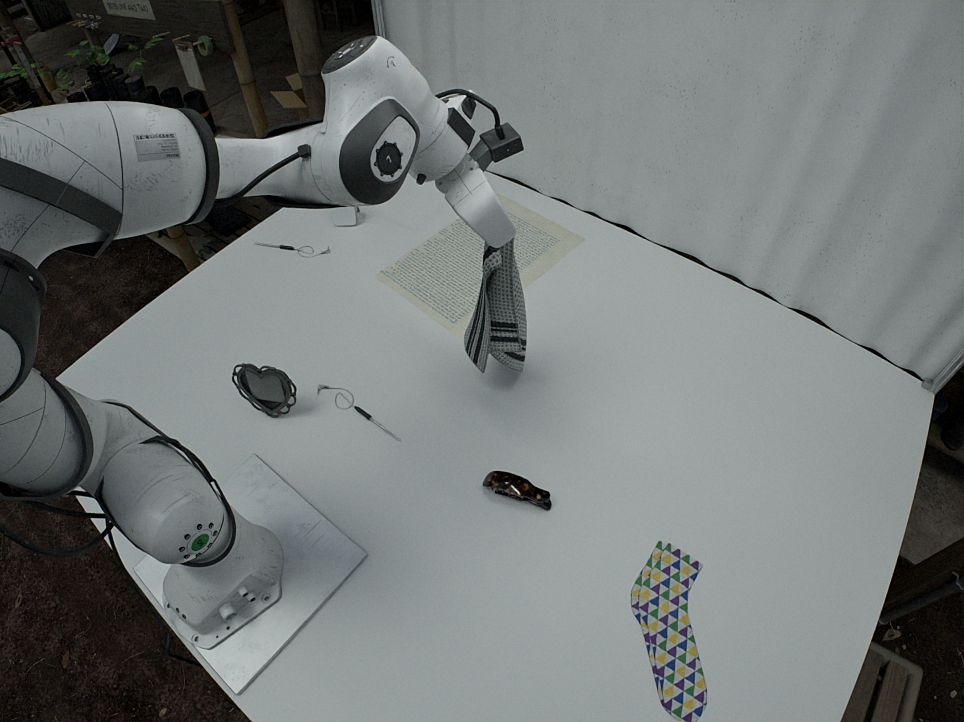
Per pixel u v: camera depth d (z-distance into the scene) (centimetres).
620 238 133.8
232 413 105.2
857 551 83.1
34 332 32.1
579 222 137.9
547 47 114.6
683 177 115.7
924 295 94.0
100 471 54.2
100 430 48.2
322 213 143.8
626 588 82.8
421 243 134.4
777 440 97.7
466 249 132.5
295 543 87.8
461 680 75.2
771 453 96.1
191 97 197.5
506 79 128.1
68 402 44.1
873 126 81.1
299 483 95.7
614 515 90.5
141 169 35.3
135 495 51.9
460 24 124.4
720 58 92.6
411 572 85.6
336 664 76.7
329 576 84.4
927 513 160.7
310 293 125.0
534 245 132.7
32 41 553.9
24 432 39.3
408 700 73.5
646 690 73.0
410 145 54.8
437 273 127.6
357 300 123.1
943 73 68.2
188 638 76.8
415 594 83.4
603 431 100.6
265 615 80.3
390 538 89.2
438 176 63.3
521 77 125.4
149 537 51.0
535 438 100.2
